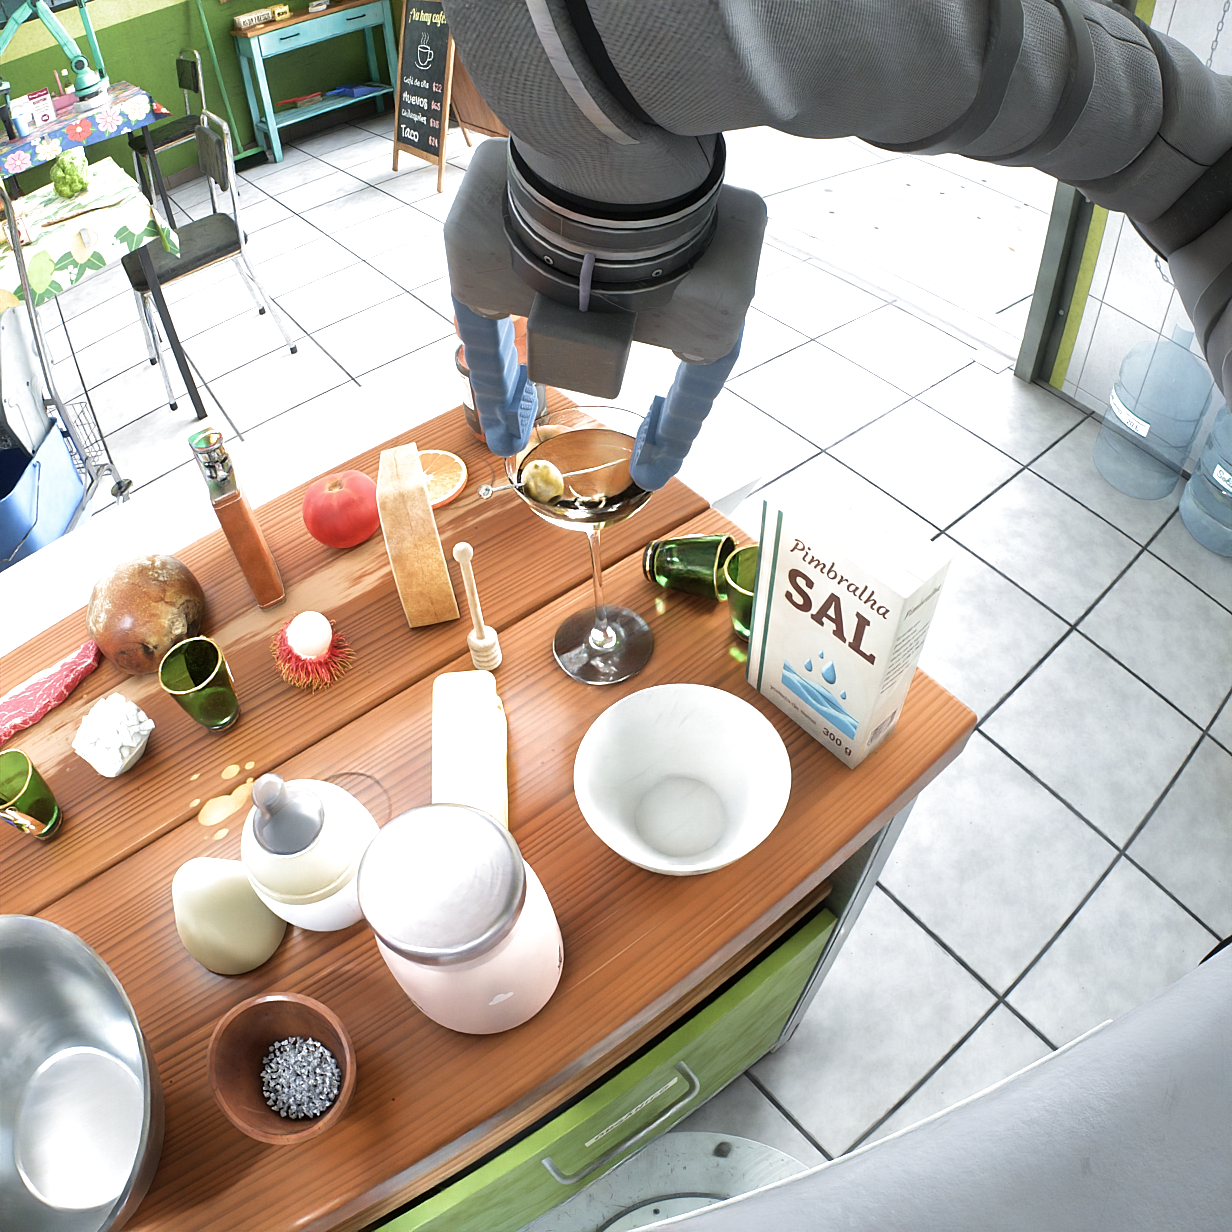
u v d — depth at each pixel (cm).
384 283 303.0
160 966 45.0
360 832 44.3
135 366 280.7
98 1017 39.9
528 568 66.1
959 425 229.6
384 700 58.8
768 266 295.9
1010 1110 9.6
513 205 24.1
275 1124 36.8
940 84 19.5
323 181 391.7
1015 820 149.4
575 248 23.3
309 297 301.2
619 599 63.5
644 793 52.3
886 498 210.2
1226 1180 8.0
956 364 250.5
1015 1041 121.1
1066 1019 122.1
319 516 64.4
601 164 19.4
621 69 15.6
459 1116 39.6
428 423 79.5
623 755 51.6
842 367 250.0
